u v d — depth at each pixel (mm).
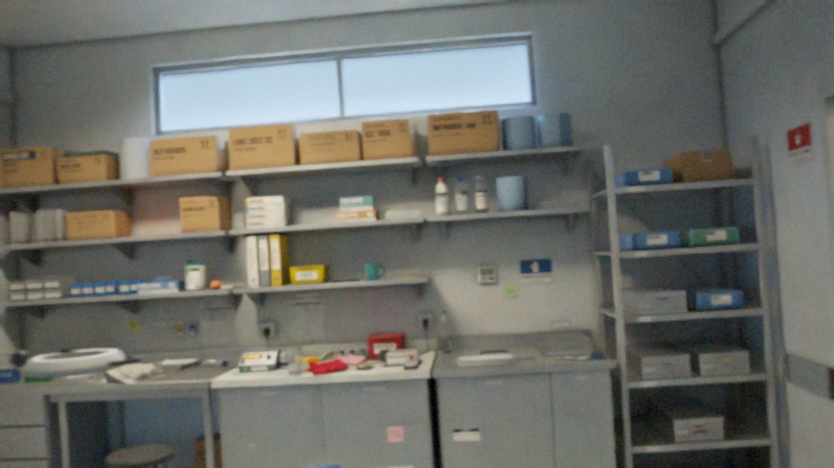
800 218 3284
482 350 4148
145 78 4441
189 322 4379
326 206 4338
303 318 4330
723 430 3740
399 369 3651
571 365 3521
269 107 4481
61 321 4446
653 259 4188
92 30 4289
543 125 4037
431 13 4318
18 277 4462
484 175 4272
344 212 4116
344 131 4065
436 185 4292
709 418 3585
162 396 3715
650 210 4196
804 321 3304
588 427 3533
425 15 4320
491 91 4382
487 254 4260
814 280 3181
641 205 4201
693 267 4170
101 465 4269
